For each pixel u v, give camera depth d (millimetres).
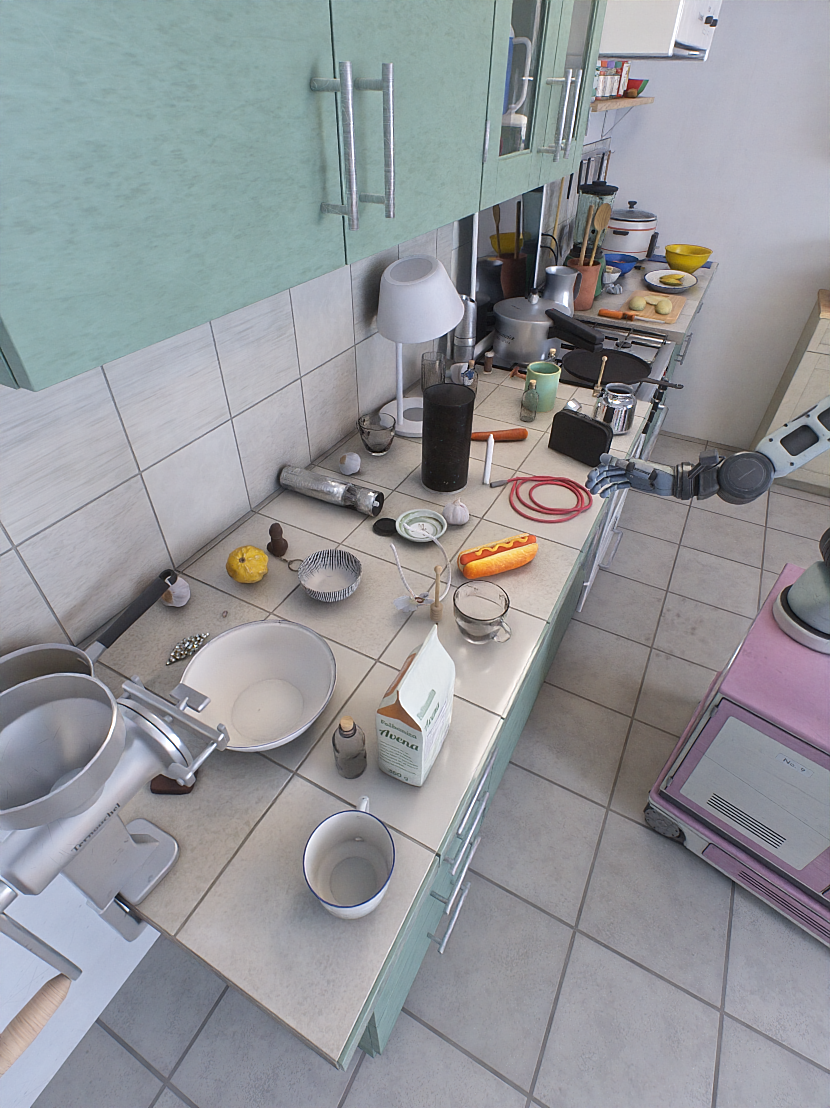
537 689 1663
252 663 798
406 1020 1217
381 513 1113
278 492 1164
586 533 1074
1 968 930
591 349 1506
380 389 1418
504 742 1298
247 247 497
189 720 574
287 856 626
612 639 2045
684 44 1226
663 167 2572
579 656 1984
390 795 681
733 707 1142
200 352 878
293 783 690
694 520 2599
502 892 1410
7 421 659
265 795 678
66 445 733
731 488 896
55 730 506
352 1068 1157
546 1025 1214
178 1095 1124
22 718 494
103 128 362
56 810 421
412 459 1269
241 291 507
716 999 1252
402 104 628
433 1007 1235
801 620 1231
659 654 1995
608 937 1339
